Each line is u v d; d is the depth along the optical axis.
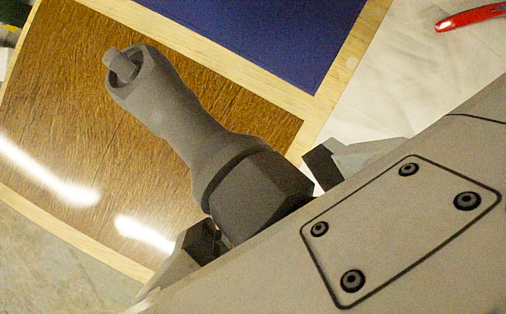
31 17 0.298
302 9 0.298
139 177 0.329
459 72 0.309
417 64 0.308
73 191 0.332
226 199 0.091
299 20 0.300
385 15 0.299
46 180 0.330
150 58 0.135
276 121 0.319
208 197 0.100
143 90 0.125
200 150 0.105
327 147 0.094
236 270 0.051
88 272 1.311
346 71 0.311
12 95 0.312
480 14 0.265
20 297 1.347
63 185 0.331
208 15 0.299
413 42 0.303
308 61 0.308
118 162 0.326
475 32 0.300
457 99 0.314
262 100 0.315
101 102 0.315
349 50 0.307
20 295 1.344
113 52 0.129
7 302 1.358
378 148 0.072
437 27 0.284
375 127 0.319
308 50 0.306
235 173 0.093
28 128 0.319
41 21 0.298
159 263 0.347
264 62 0.308
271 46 0.305
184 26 0.301
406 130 0.320
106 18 0.299
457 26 0.272
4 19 0.295
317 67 0.309
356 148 0.080
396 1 0.296
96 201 0.334
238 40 0.304
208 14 0.299
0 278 1.330
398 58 0.307
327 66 0.309
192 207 0.335
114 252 0.346
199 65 0.308
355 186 0.051
